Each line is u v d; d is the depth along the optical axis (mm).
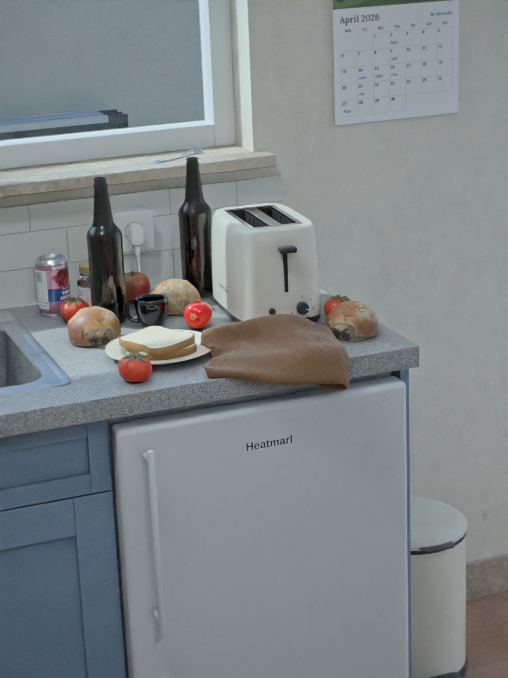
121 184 3047
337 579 2735
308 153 3182
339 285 3297
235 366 2555
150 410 2502
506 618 3557
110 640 2640
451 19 3215
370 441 2680
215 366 2559
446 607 3204
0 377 2890
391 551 2762
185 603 2629
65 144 3083
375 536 2740
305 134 3167
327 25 3118
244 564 2652
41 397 2479
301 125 3158
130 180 2988
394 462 2711
